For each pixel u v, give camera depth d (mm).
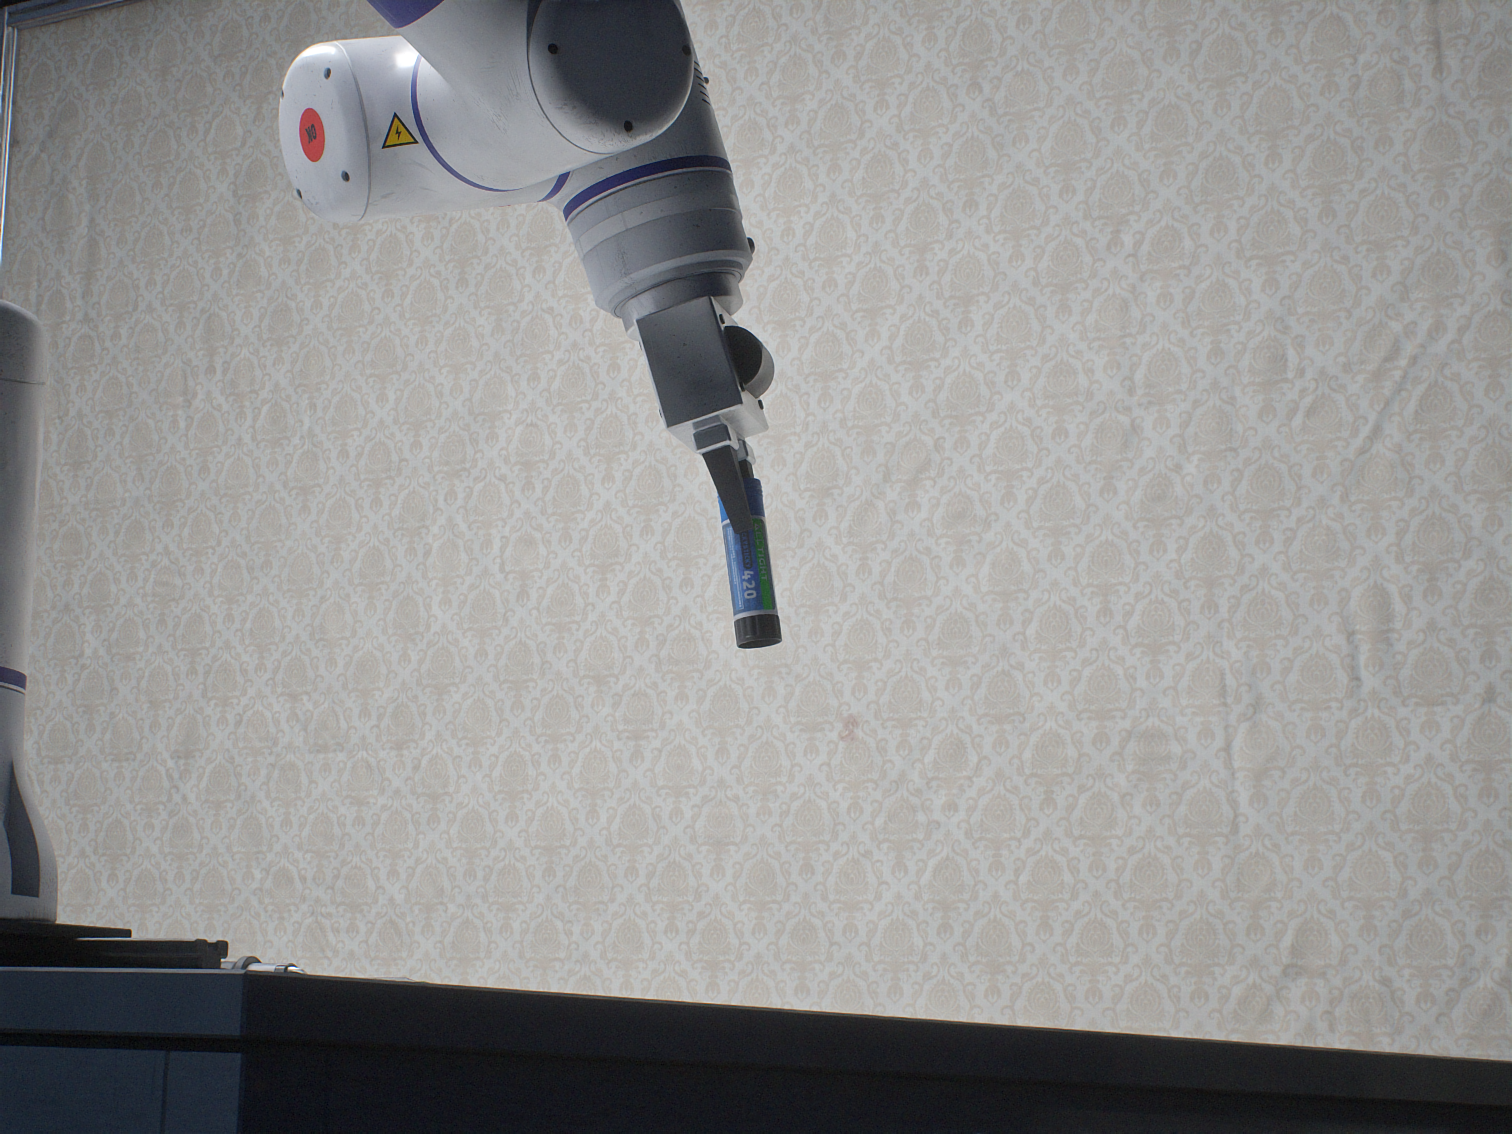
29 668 3648
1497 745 2604
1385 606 2676
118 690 3558
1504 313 2645
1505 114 2665
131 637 3556
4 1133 1551
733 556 2196
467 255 3328
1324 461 2725
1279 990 2692
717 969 3034
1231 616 2759
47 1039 1541
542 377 3249
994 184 2955
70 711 3600
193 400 3542
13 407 1782
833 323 3043
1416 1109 2078
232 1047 1469
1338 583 2704
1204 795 2755
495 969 3194
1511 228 2650
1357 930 2657
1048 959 2826
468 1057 1553
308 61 2139
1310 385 2741
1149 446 2826
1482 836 2603
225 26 3582
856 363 3022
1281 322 2764
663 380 2186
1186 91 2847
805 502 3038
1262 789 2723
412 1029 1517
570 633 3188
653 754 3109
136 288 3617
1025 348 2914
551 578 3211
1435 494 2662
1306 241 2759
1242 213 2799
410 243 3378
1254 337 2778
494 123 2053
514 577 3239
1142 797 2790
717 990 3032
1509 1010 2572
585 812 3150
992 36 2975
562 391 3231
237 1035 1453
